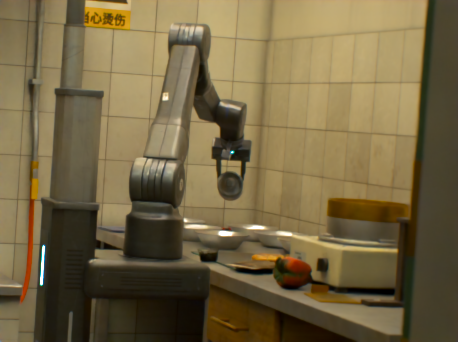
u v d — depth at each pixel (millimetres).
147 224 3188
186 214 4701
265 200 4688
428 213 1068
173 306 4708
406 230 3009
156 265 3132
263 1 4734
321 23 4353
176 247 3212
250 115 4747
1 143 4492
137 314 4671
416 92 3741
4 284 3856
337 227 3288
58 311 3124
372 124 3973
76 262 3129
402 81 3818
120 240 4281
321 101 4305
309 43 4412
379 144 3927
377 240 3251
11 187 4511
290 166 4505
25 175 4523
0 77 4476
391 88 3876
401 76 3825
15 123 4501
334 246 3207
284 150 4557
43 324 3158
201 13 4670
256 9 4728
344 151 4135
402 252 3011
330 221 3315
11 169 4507
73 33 3150
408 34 3800
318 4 4381
